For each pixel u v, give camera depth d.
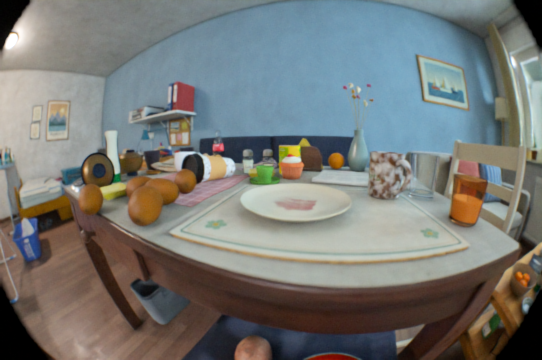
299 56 1.492
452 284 0.085
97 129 2.490
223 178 0.570
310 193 0.359
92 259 0.380
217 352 0.215
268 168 0.487
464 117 1.077
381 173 0.317
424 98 1.205
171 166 0.714
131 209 0.193
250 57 1.617
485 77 0.831
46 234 0.764
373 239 0.184
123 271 0.850
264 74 1.609
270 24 1.500
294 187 0.387
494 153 0.283
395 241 0.171
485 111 0.935
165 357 0.367
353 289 0.117
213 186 0.466
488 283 0.072
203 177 0.467
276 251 0.178
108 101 2.450
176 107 1.587
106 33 1.195
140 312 0.577
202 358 0.193
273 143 1.583
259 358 0.181
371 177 0.343
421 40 1.087
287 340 0.256
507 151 0.211
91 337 0.246
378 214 0.254
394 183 0.307
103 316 0.424
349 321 0.142
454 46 0.935
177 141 1.996
